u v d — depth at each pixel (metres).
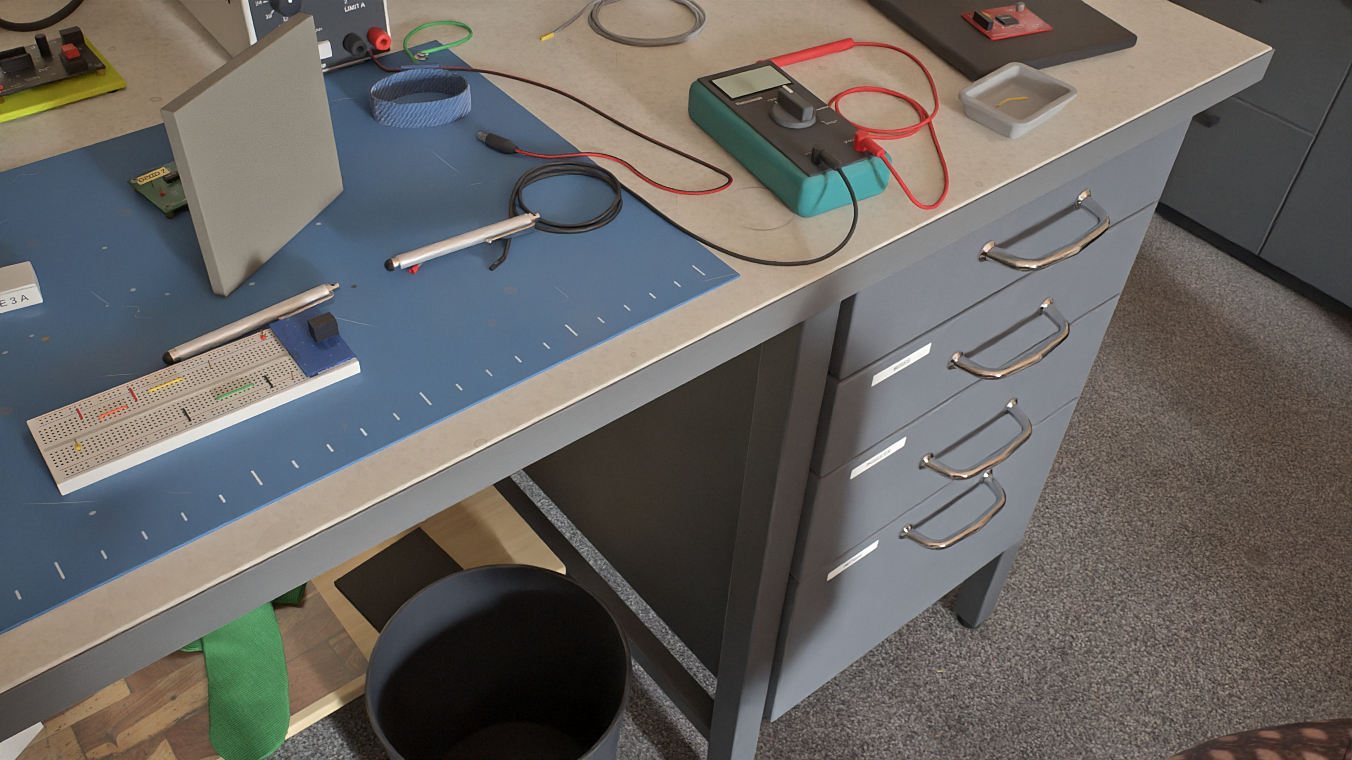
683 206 0.805
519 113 0.879
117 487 0.600
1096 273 1.136
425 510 0.631
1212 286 2.245
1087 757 1.510
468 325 0.703
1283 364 2.089
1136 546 1.769
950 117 0.907
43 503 0.590
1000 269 0.993
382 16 0.900
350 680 1.330
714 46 0.973
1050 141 0.889
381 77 0.908
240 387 0.644
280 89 0.699
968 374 1.033
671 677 1.373
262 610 1.370
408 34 0.957
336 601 1.407
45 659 0.528
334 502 0.601
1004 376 1.024
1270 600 1.707
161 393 0.638
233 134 0.671
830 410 0.950
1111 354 2.087
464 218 0.780
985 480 1.256
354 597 1.401
